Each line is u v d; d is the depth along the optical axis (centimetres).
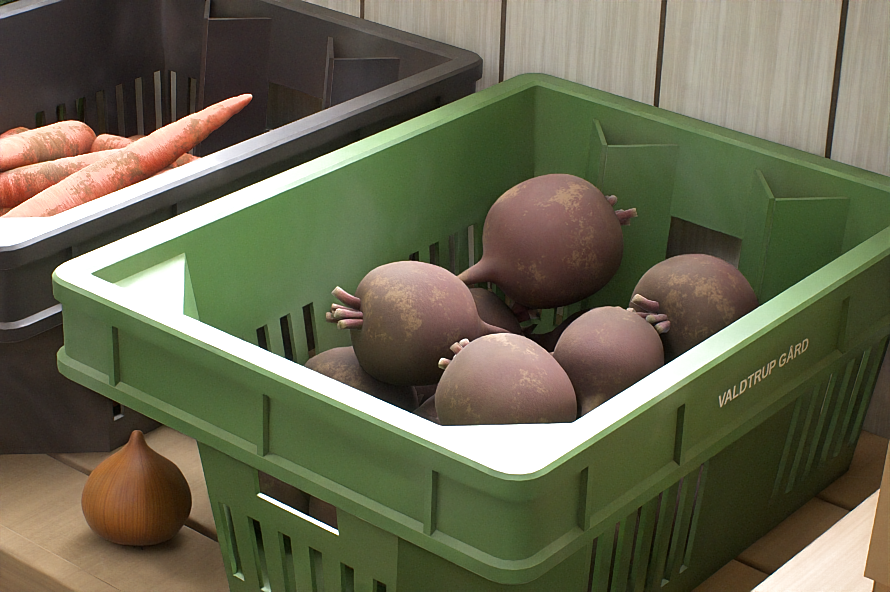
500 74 136.1
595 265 117.7
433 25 138.5
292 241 114.8
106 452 121.2
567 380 102.7
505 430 92.9
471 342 103.3
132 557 111.5
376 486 93.0
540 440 92.2
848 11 118.1
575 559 97.9
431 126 122.3
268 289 114.1
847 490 119.5
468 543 90.4
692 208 124.0
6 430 119.6
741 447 107.3
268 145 118.9
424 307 108.6
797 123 122.7
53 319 109.5
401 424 90.7
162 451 121.5
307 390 93.4
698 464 98.6
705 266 111.4
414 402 114.6
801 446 114.4
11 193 128.3
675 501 103.5
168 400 100.7
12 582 109.2
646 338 107.2
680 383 94.9
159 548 112.3
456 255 126.7
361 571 99.1
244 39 142.5
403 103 127.3
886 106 118.5
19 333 108.0
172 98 157.7
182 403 100.1
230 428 98.3
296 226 114.8
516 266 117.2
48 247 107.7
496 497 87.8
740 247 128.3
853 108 119.9
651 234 125.5
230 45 142.5
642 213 124.9
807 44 120.5
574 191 117.8
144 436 123.0
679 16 125.6
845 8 118.1
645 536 102.3
